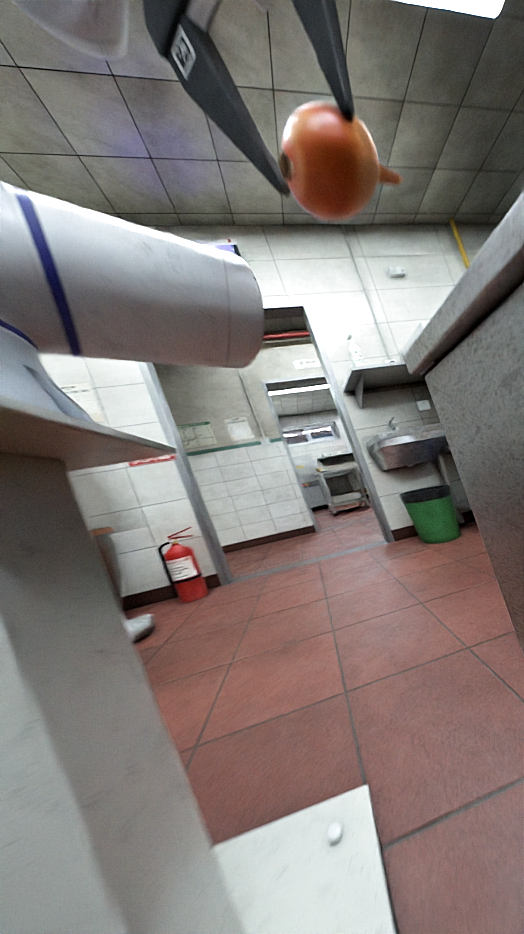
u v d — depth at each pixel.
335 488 6.952
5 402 0.161
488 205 2.150
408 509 1.810
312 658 0.823
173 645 1.088
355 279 2.058
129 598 1.672
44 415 0.183
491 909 0.305
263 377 3.167
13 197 0.224
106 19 0.276
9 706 0.184
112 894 0.192
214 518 2.991
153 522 1.716
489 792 0.411
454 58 1.327
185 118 1.345
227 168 1.578
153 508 1.720
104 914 0.189
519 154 1.821
